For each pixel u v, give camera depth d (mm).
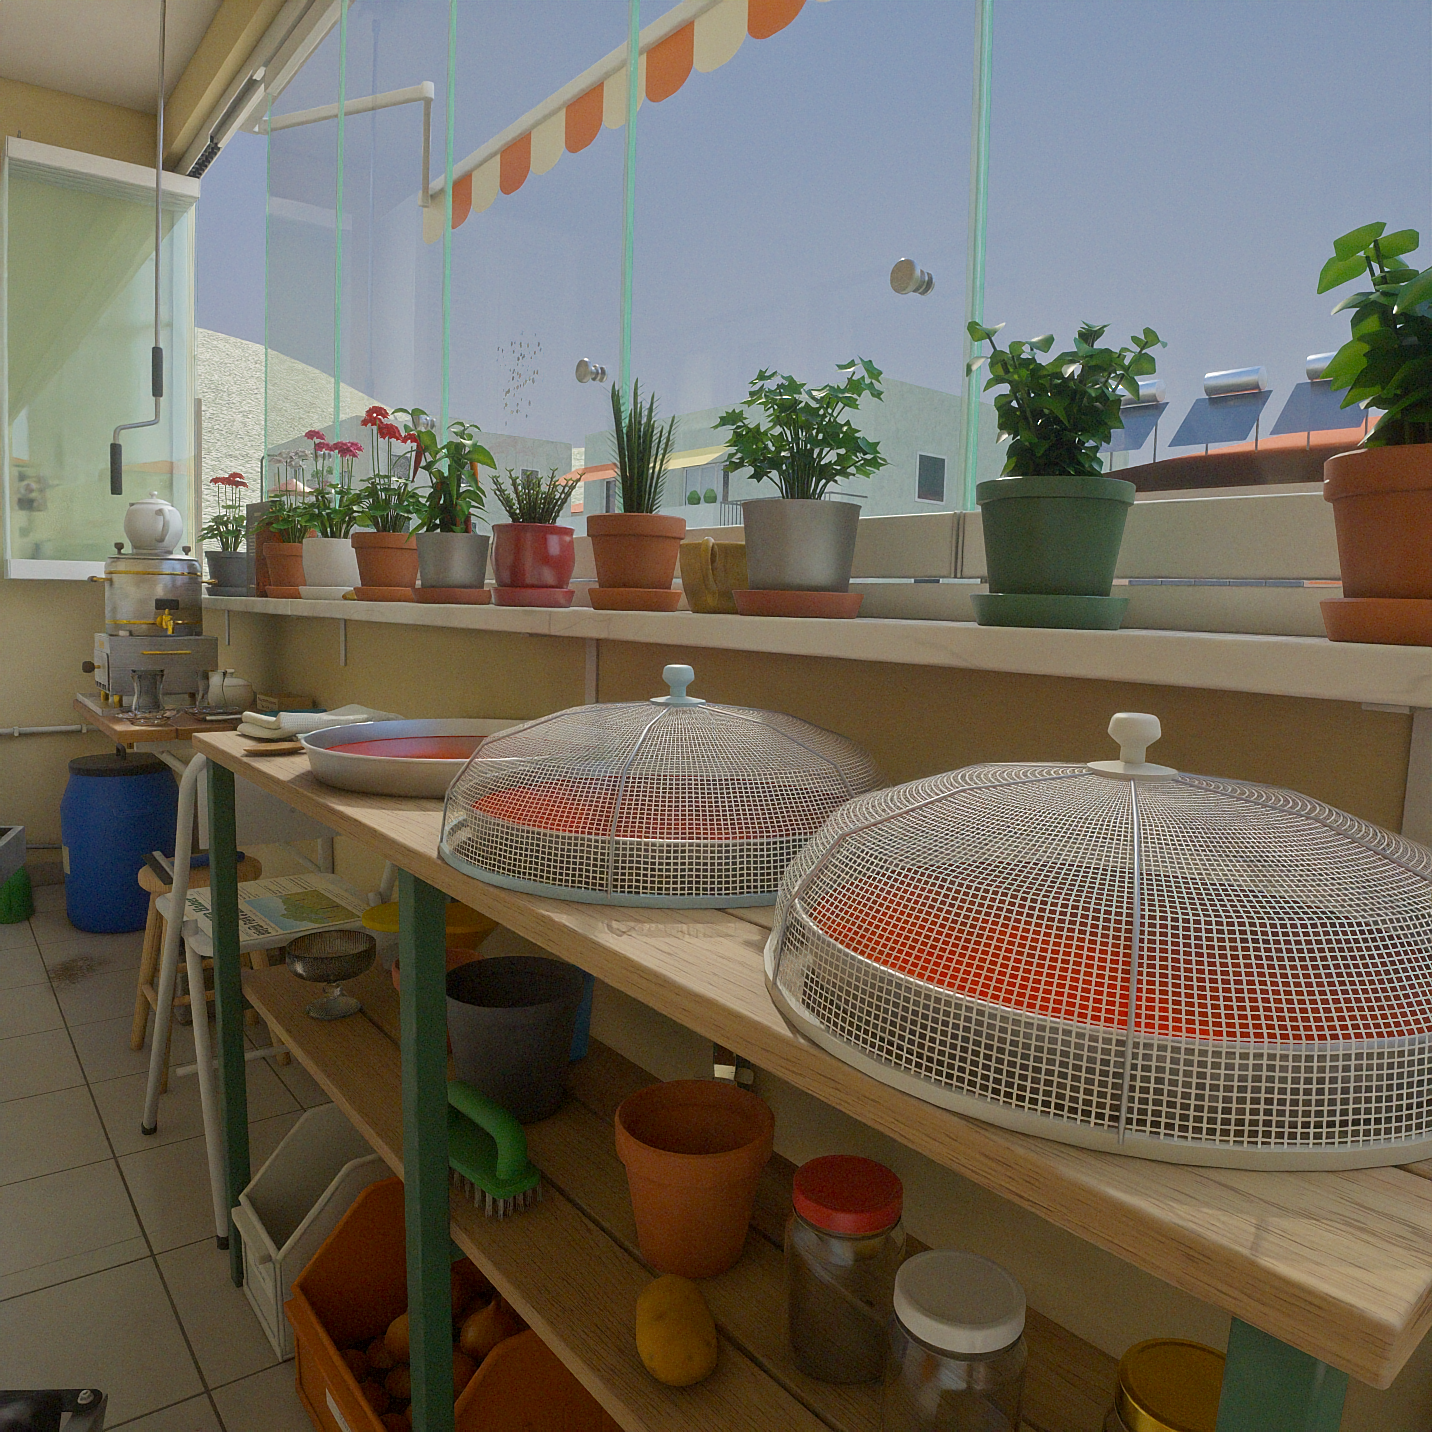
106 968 2595
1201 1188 329
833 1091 425
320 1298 1214
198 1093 1962
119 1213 1556
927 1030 393
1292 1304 281
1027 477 674
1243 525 716
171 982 1610
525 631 1180
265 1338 1304
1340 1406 304
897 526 966
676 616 954
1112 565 695
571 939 587
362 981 1388
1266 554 704
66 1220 1527
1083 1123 358
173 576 2125
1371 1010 426
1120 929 536
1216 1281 299
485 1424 978
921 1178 906
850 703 949
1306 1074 341
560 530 1261
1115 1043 364
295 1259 1262
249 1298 1365
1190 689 697
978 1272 601
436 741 1204
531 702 1419
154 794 2902
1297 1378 292
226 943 1350
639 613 1001
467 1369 1118
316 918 1660
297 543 2020
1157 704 717
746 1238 842
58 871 3319
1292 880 599
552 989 1112
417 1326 850
